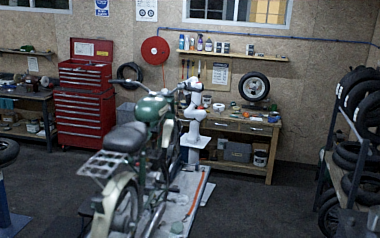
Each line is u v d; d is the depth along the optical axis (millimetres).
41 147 5174
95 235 1712
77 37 4935
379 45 3864
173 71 4823
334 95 4492
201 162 4562
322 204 3560
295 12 4233
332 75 4408
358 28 4154
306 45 4343
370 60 4119
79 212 3073
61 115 4839
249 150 4732
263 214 3873
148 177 2478
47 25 4963
